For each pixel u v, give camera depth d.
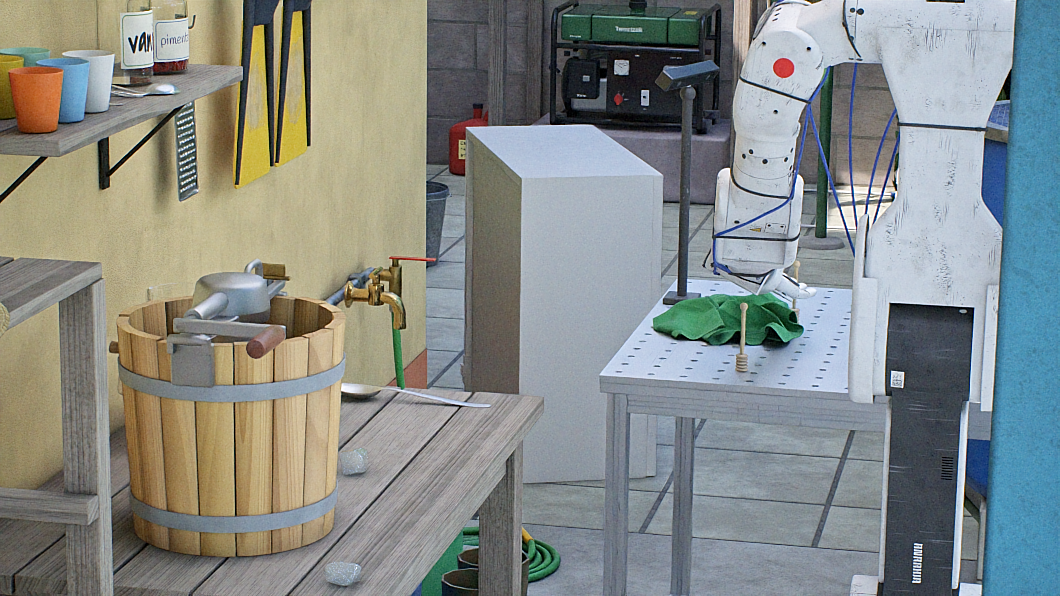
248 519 3.237
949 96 3.400
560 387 6.067
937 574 3.533
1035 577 2.269
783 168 3.554
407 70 5.393
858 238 3.450
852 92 3.532
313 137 4.748
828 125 8.808
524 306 6.002
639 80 9.635
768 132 3.510
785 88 3.455
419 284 5.610
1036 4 2.156
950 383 3.435
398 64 5.318
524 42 10.230
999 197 4.882
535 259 5.980
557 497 6.000
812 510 5.927
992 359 3.398
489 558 4.024
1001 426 2.245
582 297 6.026
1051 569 2.264
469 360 6.773
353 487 3.551
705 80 4.390
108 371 3.787
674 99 9.622
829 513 5.906
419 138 5.530
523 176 5.948
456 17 10.269
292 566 3.219
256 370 3.185
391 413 3.930
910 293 3.438
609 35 9.647
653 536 5.725
